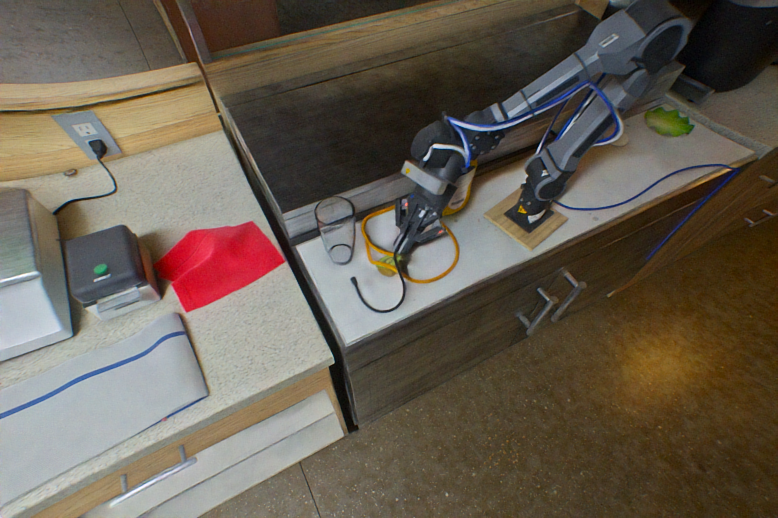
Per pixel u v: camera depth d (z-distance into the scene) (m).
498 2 1.231
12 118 0.894
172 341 0.733
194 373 0.712
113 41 3.022
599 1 1.428
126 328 0.773
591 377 1.685
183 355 0.725
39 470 0.639
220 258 0.837
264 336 0.770
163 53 2.981
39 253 0.748
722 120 1.169
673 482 1.478
